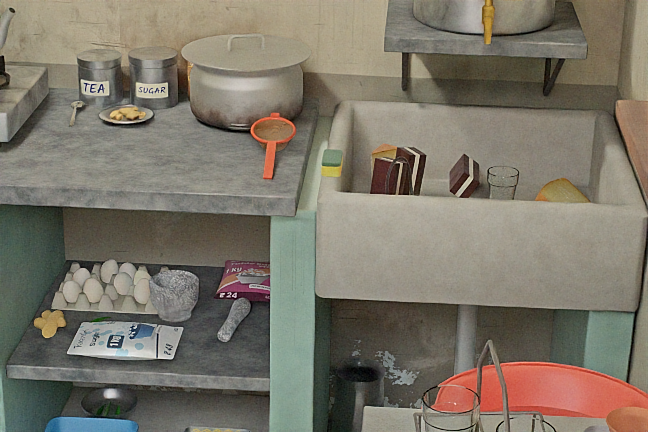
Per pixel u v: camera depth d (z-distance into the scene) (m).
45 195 2.553
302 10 2.983
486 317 3.229
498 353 3.263
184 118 2.907
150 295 2.953
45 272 3.063
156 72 2.924
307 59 3.023
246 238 3.195
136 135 2.806
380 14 2.974
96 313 2.991
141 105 2.956
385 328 3.258
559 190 2.928
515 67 2.998
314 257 2.609
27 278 2.918
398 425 1.692
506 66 2.999
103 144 2.754
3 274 2.741
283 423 2.749
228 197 2.530
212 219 3.183
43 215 3.024
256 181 2.587
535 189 3.026
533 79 3.006
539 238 2.519
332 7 2.976
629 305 2.557
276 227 2.590
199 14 3.002
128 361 2.800
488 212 2.506
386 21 2.759
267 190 2.547
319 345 2.846
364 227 2.534
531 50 2.644
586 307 2.564
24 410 2.939
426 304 3.227
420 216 2.518
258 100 2.794
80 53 2.981
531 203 2.511
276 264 2.618
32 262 2.952
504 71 3.003
